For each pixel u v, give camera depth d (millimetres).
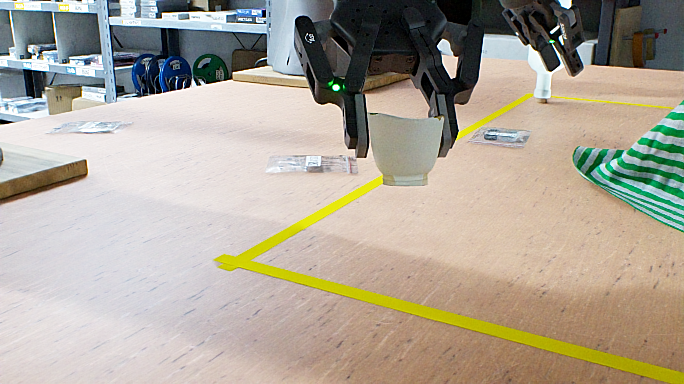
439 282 454
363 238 529
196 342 377
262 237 530
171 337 382
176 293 435
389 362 359
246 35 2914
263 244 516
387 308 417
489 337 384
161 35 3102
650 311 415
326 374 347
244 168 720
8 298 426
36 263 478
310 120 964
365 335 386
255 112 1019
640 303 425
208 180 677
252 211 589
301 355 365
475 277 462
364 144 413
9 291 435
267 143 829
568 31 820
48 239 522
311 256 495
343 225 557
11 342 375
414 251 505
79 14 3108
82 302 422
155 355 363
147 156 766
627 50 1914
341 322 400
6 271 465
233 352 367
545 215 584
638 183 642
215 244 515
